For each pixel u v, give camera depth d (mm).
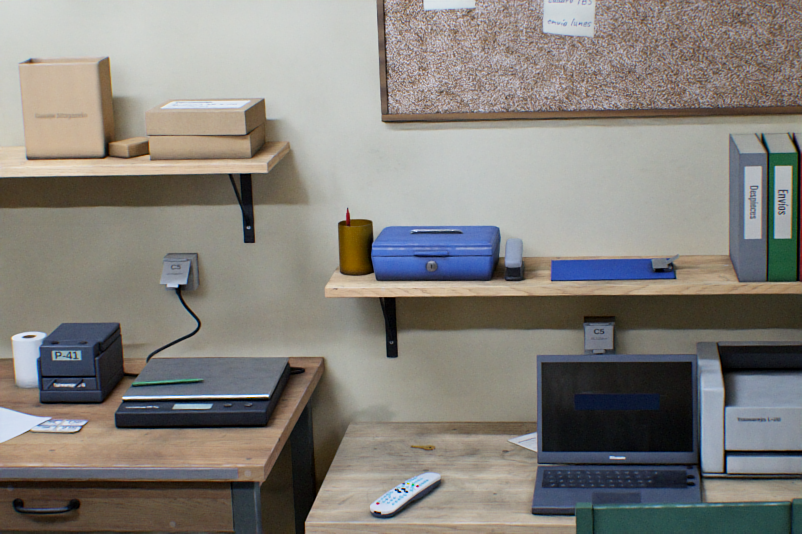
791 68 3862
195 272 4090
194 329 4156
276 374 3850
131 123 4060
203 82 4021
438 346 4103
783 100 3879
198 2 3981
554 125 3959
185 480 3484
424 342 4104
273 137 4033
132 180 4090
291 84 4001
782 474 3706
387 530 3571
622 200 3981
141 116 4054
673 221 3980
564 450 3785
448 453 3934
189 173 3811
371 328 4110
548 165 3981
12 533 4322
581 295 4040
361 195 4042
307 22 3965
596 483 3673
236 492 3519
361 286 3834
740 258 3738
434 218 4036
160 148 3852
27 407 3856
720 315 4017
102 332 3928
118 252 4133
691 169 3950
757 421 3685
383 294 3826
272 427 3671
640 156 3955
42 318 4189
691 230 3980
